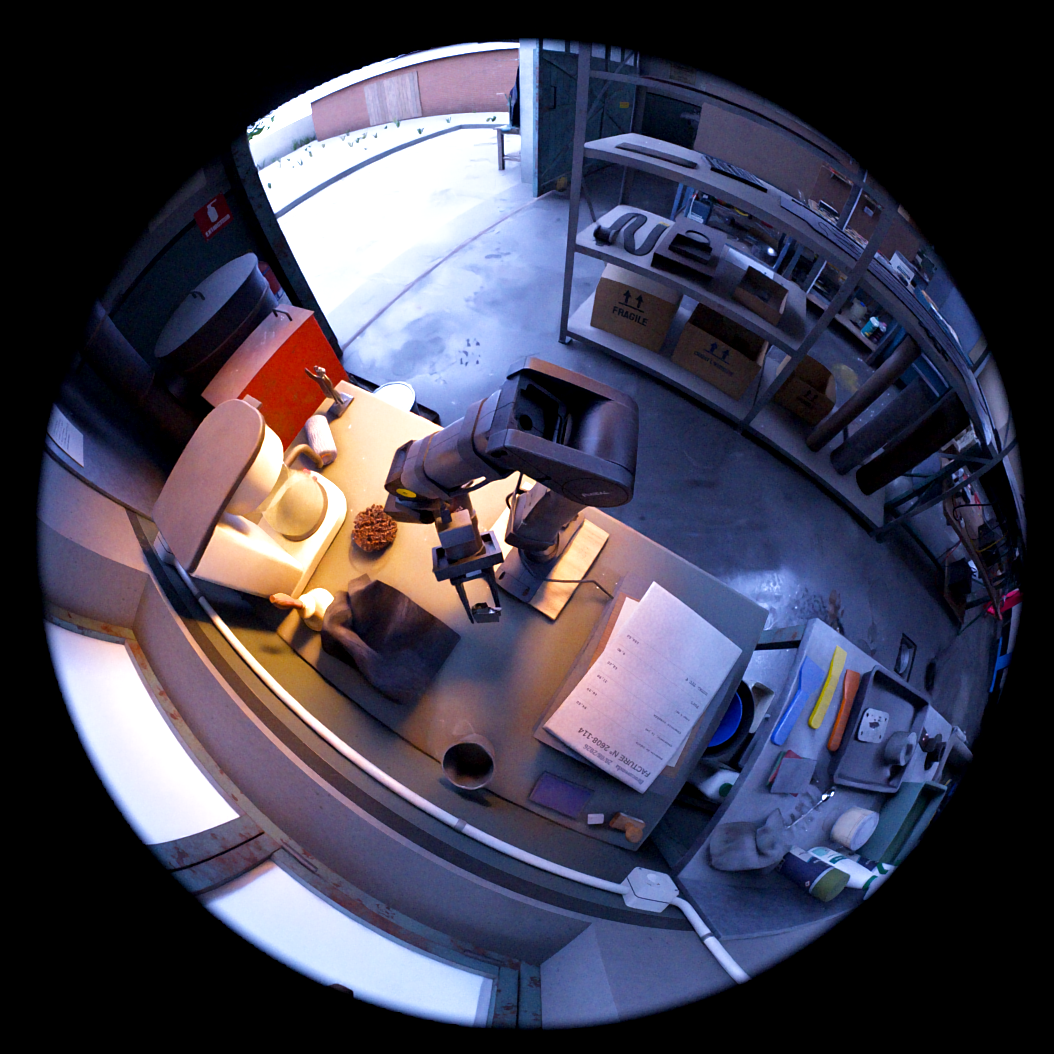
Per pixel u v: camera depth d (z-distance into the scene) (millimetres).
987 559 828
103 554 268
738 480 1561
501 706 612
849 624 1360
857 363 1868
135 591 350
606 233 1133
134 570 341
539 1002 139
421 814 383
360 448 750
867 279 596
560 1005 122
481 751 584
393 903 266
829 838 409
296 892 198
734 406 1560
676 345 1522
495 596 567
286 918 143
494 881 300
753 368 1348
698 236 1247
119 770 122
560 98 1359
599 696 561
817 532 1492
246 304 676
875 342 1718
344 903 221
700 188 703
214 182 437
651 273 1137
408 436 756
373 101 3760
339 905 213
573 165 822
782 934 185
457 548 535
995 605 766
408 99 3861
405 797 392
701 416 1653
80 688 135
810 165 989
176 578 457
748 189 707
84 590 225
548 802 551
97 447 401
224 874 135
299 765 321
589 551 677
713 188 677
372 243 2151
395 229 2204
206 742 312
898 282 654
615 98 1665
